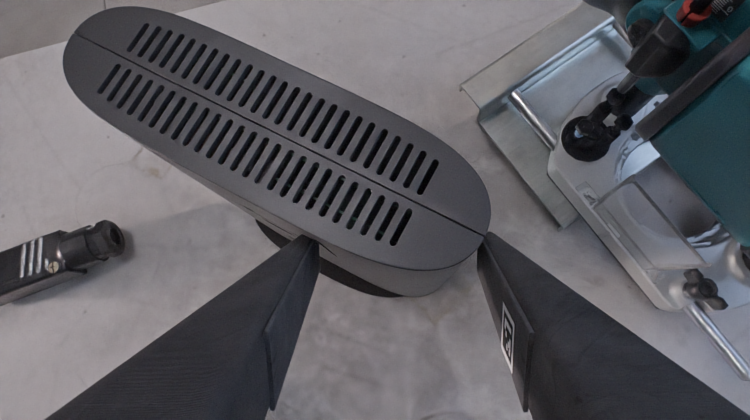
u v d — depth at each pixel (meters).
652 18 0.191
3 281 0.304
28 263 0.305
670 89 0.218
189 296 0.318
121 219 0.335
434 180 0.145
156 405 0.078
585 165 0.278
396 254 0.141
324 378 0.300
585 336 0.098
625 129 0.248
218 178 0.150
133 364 0.089
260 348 0.101
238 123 0.154
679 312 0.295
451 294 0.307
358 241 0.142
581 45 0.301
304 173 0.149
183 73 0.161
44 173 0.348
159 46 0.164
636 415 0.075
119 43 0.165
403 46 0.352
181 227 0.331
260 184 0.149
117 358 0.312
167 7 1.236
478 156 0.328
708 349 0.289
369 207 0.145
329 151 0.150
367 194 0.162
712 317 0.293
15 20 1.260
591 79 0.308
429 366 0.297
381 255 0.141
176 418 0.075
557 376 0.089
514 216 0.316
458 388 0.293
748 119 0.160
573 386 0.084
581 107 0.286
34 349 0.317
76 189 0.343
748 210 0.184
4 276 0.305
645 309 0.297
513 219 0.316
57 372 0.312
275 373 0.109
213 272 0.321
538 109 0.306
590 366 0.088
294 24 0.363
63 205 0.341
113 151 0.348
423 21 0.356
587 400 0.079
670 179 0.315
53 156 0.351
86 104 0.160
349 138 0.196
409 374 0.297
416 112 0.339
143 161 0.345
